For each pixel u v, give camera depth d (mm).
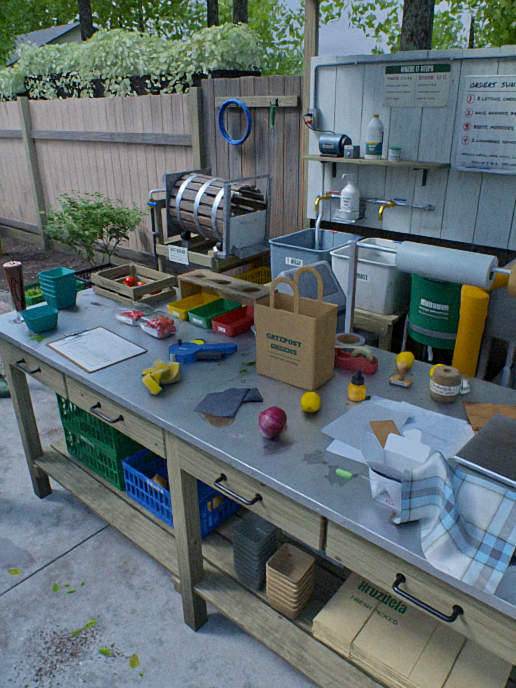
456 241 3240
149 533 1935
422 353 3268
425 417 1410
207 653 1733
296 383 1567
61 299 2165
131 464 2090
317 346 1495
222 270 3854
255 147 4017
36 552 2138
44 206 6465
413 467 1111
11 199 7001
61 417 2292
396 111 3132
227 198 3489
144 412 1471
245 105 3888
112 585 1988
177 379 1605
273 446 1303
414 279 2800
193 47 4580
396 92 3091
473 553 979
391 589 1095
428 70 2931
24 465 2661
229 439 1334
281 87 3694
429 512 1047
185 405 1486
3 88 6911
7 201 7097
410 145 3145
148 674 1668
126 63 5222
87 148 5509
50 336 1937
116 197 5445
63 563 2085
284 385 1582
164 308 2182
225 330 1910
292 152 3813
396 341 3607
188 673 1670
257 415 1434
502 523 979
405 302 3140
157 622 1842
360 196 3477
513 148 2772
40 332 1973
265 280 4184
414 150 3139
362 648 1434
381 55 3078
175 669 1683
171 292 2294
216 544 1884
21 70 6934
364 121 3285
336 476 1197
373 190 3401
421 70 2955
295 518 1228
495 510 999
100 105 5134
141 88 5232
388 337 3030
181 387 1579
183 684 1637
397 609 1545
